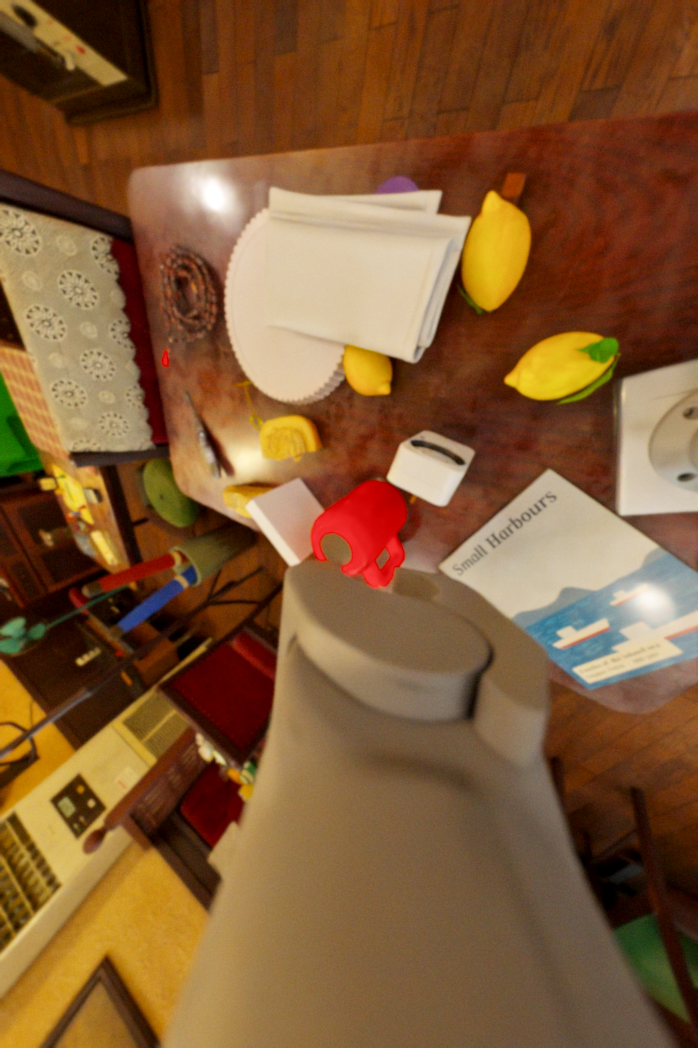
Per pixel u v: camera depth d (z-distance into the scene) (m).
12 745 1.035
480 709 0.057
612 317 0.273
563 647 0.418
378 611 0.083
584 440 0.319
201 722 1.081
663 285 0.251
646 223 0.243
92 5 0.825
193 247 0.459
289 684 0.067
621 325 0.272
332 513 0.353
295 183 0.356
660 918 0.910
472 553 0.429
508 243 0.245
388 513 0.395
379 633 0.070
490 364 0.333
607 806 1.263
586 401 0.306
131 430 0.670
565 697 1.151
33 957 1.404
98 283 0.517
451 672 0.058
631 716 1.052
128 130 1.097
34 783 1.933
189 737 1.717
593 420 0.309
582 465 0.329
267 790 0.051
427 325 0.286
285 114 0.842
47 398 0.562
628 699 0.409
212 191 0.409
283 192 0.310
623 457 0.297
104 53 0.874
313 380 0.424
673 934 0.878
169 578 2.611
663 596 0.335
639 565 0.334
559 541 0.365
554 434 0.330
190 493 0.747
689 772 1.030
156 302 0.543
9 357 1.104
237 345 0.464
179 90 0.954
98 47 0.861
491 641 0.073
